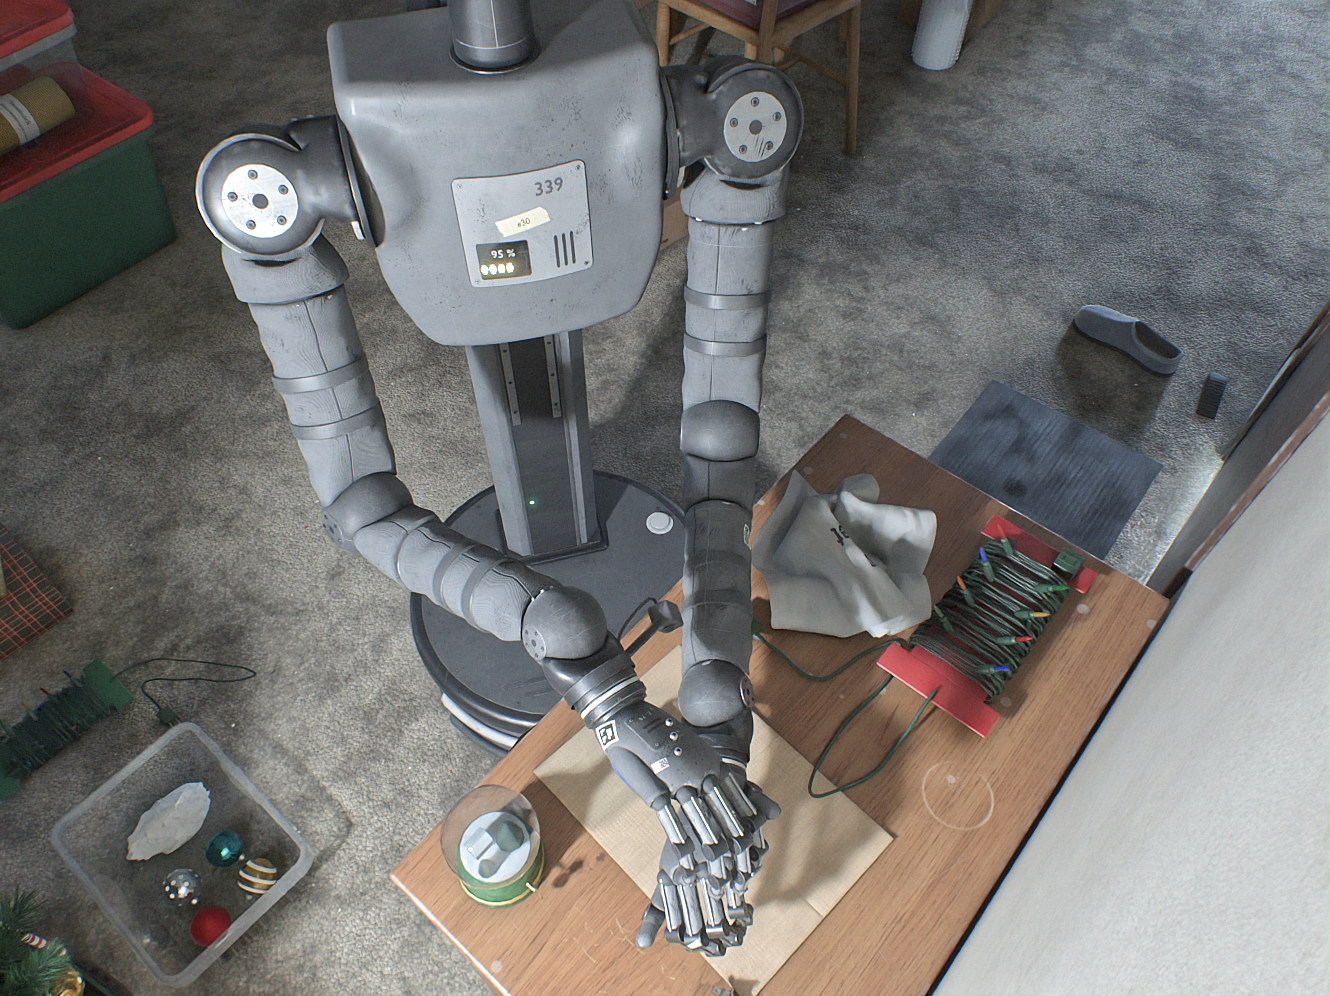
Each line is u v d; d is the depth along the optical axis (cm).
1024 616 102.4
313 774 171.7
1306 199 270.5
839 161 282.0
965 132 290.6
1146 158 282.6
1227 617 69.5
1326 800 29.3
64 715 174.9
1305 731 35.5
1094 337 235.8
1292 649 45.4
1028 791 96.3
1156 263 254.3
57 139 226.8
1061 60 315.0
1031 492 208.6
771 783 96.5
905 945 87.8
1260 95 302.4
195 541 201.9
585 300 98.8
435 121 82.3
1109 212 267.4
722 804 74.8
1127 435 218.7
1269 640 51.4
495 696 152.1
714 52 318.6
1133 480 210.7
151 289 249.4
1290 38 323.0
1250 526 92.1
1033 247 258.5
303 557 199.4
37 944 126.0
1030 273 252.2
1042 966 51.5
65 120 228.7
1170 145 286.3
